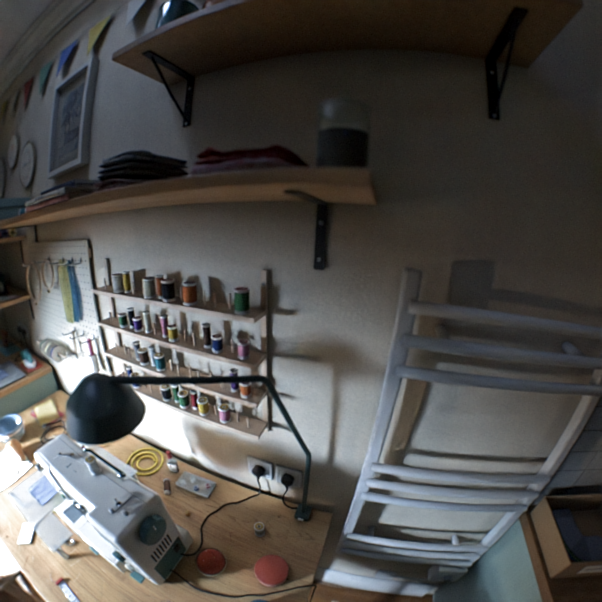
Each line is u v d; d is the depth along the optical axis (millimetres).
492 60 297
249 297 535
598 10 174
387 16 263
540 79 281
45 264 826
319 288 532
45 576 315
